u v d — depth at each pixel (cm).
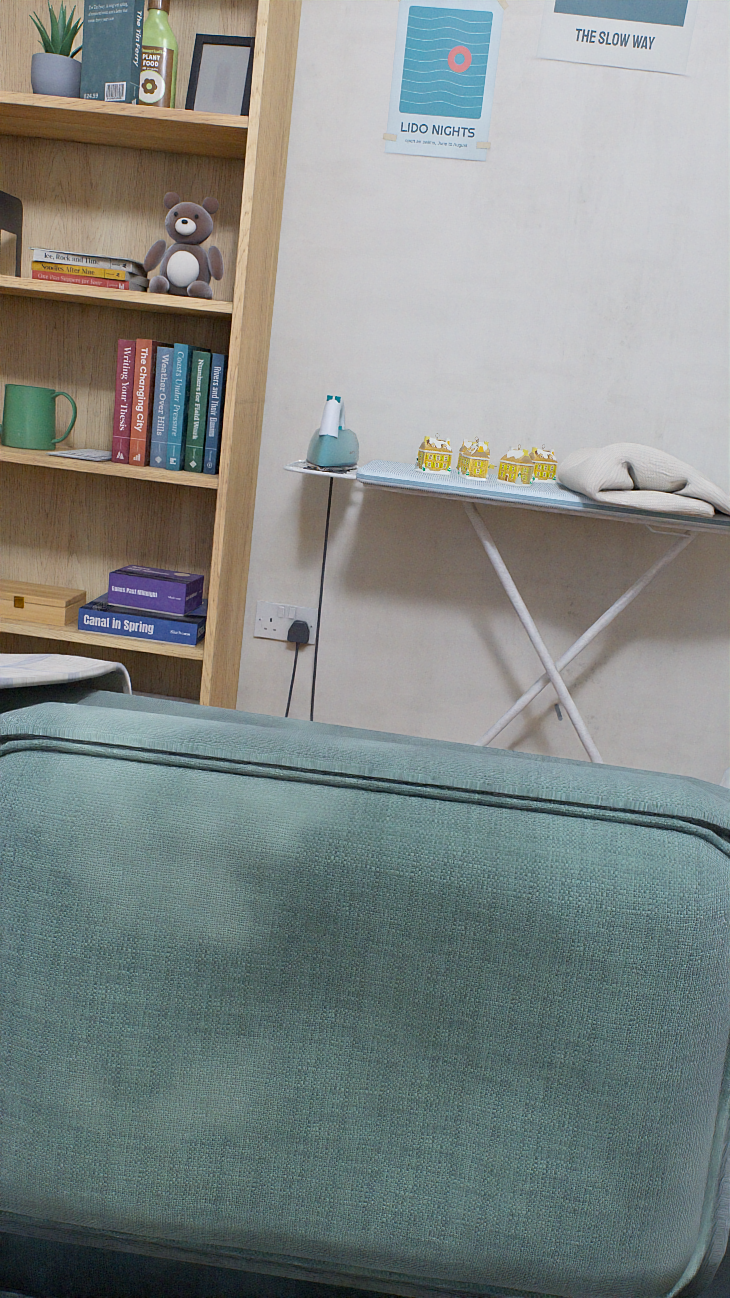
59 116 194.0
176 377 201.7
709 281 212.6
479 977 55.4
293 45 203.7
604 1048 55.0
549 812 57.3
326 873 55.5
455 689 239.0
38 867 56.7
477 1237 56.8
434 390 223.4
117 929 56.3
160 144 207.6
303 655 240.8
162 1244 61.1
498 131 209.9
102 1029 56.3
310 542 234.2
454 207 214.2
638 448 184.9
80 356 226.7
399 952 55.6
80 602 223.2
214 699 216.8
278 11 187.1
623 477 183.4
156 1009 56.4
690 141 206.8
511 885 54.6
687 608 229.0
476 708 239.5
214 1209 57.4
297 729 74.0
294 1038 56.7
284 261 220.2
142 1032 56.4
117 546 236.2
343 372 224.5
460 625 235.2
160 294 193.7
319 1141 57.0
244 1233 58.2
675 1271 58.0
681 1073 55.4
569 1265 56.6
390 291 219.5
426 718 241.4
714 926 54.9
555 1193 56.2
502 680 237.3
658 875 54.8
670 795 57.2
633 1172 56.0
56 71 194.0
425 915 55.2
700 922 54.3
